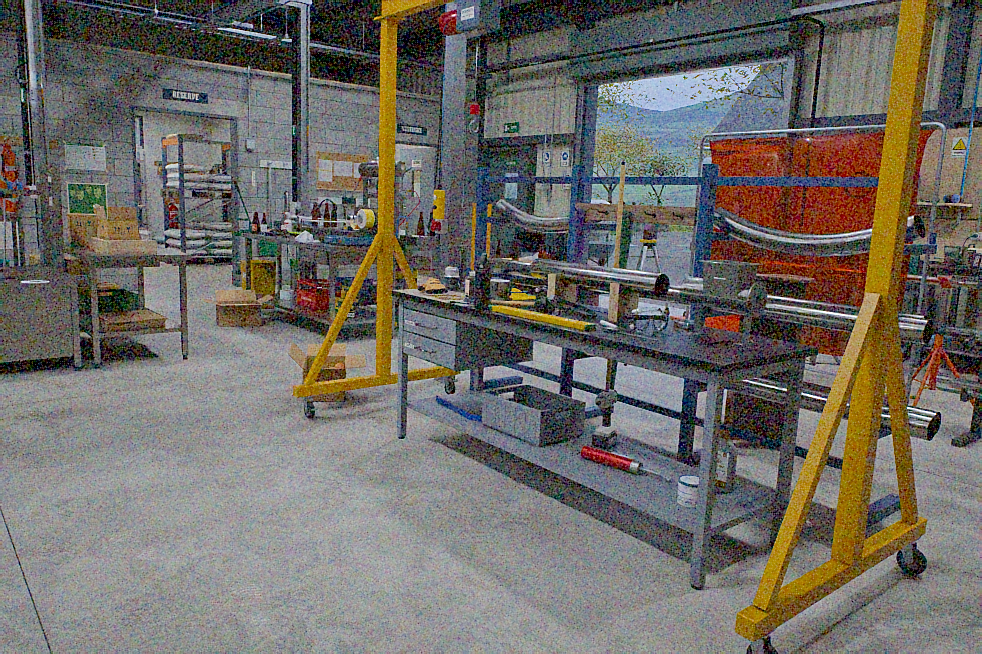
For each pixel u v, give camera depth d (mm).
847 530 2307
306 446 3759
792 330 3910
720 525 2558
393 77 4220
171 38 13364
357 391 4860
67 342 5028
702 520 2459
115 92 8643
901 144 2101
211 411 4284
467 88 12465
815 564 2721
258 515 2934
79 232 5773
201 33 13666
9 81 7981
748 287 2647
